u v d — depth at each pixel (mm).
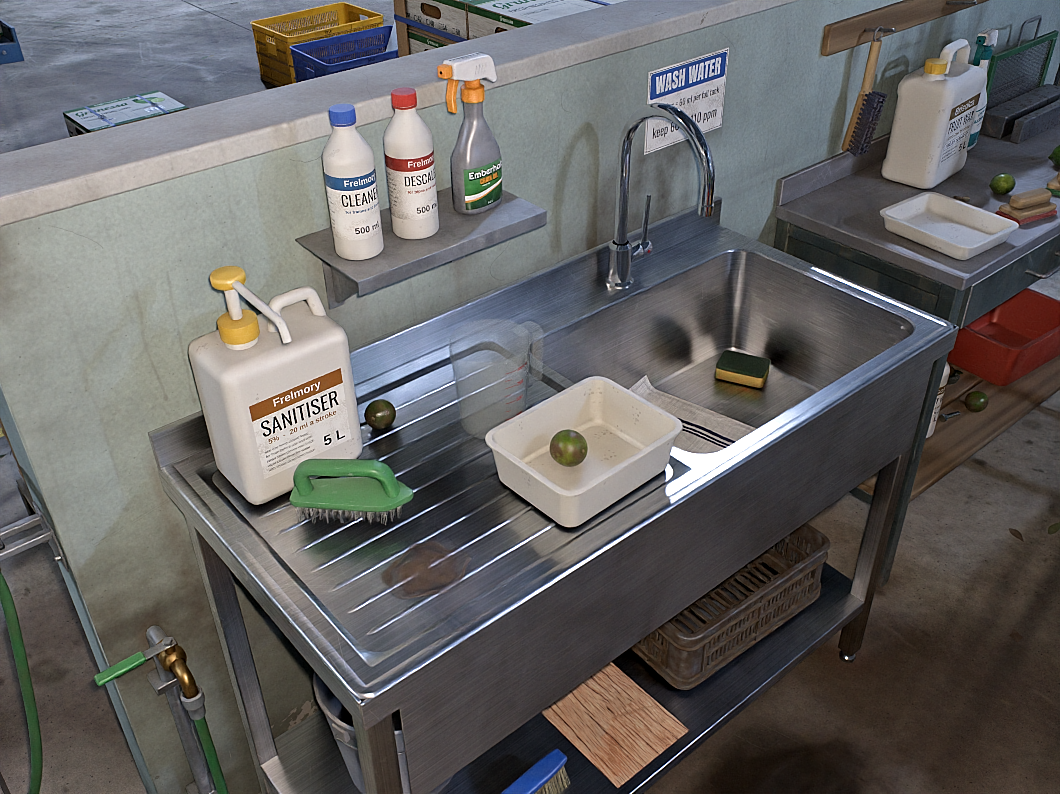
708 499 1410
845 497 2654
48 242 1215
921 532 2541
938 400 2367
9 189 1166
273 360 1277
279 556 1298
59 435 1333
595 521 1341
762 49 1927
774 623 2011
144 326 1343
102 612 1502
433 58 1556
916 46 2273
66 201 1195
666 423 1407
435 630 1183
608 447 1462
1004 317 2828
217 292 1391
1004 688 2147
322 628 1189
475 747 1305
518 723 1350
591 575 1295
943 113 2121
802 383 1973
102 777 2012
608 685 1922
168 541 1523
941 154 2179
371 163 1315
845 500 2644
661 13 1741
